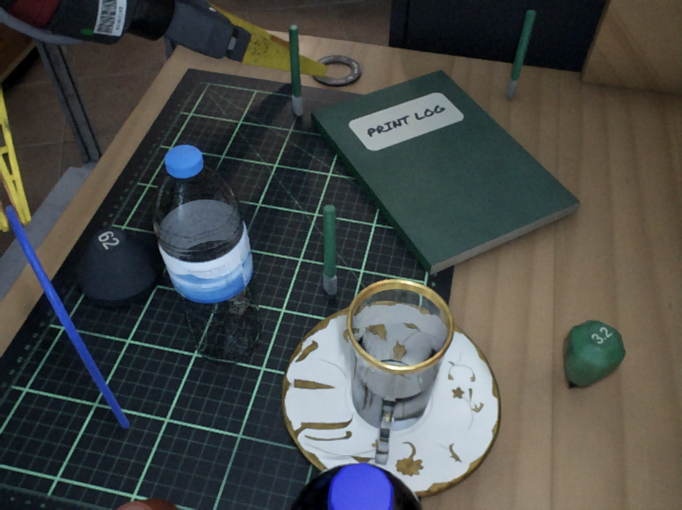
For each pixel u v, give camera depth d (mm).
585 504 395
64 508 386
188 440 413
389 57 692
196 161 320
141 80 2073
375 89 656
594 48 636
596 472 407
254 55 557
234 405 429
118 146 595
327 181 565
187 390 435
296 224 532
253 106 630
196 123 613
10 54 1949
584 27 674
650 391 444
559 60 708
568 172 581
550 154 596
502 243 521
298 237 523
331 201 550
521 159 569
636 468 409
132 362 449
